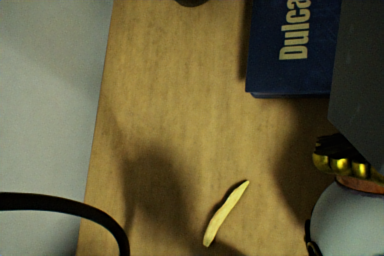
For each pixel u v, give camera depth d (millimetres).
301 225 196
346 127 71
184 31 255
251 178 214
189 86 245
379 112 61
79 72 283
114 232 189
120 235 194
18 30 233
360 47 61
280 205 203
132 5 282
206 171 228
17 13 232
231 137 224
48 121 258
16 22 232
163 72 257
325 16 192
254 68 205
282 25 202
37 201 130
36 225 251
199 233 223
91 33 294
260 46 206
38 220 253
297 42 197
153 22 269
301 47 195
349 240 133
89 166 273
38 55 248
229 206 213
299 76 193
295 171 203
